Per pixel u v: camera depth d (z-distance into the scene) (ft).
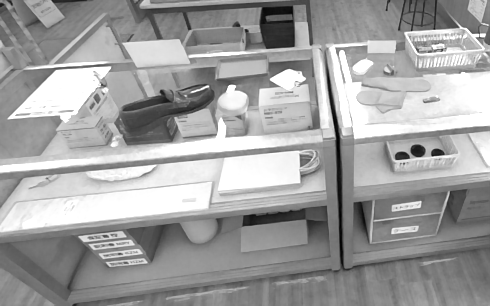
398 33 11.598
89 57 6.161
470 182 4.270
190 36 9.294
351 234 4.644
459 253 5.572
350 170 3.769
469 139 4.842
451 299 5.027
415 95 3.932
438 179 4.310
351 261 5.148
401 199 5.269
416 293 5.097
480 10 9.856
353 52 4.912
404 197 5.298
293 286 5.189
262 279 5.274
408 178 4.310
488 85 4.073
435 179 4.311
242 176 4.219
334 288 5.162
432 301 5.008
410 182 4.277
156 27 8.106
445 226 5.646
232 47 8.984
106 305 5.000
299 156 4.564
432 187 4.202
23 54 7.717
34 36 11.631
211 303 5.011
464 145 4.751
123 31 11.874
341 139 3.452
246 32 10.313
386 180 4.288
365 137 3.471
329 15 12.768
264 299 5.048
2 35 11.705
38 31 11.921
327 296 5.074
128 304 5.009
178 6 7.795
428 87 4.030
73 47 5.729
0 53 4.257
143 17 12.757
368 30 11.789
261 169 4.304
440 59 4.222
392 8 13.220
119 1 13.978
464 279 5.249
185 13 10.197
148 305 4.996
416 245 5.406
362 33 11.619
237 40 9.893
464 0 10.778
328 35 11.526
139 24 12.296
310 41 8.879
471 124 3.580
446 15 12.211
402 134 3.511
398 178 4.311
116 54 6.993
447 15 12.126
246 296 5.083
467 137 4.874
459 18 11.239
